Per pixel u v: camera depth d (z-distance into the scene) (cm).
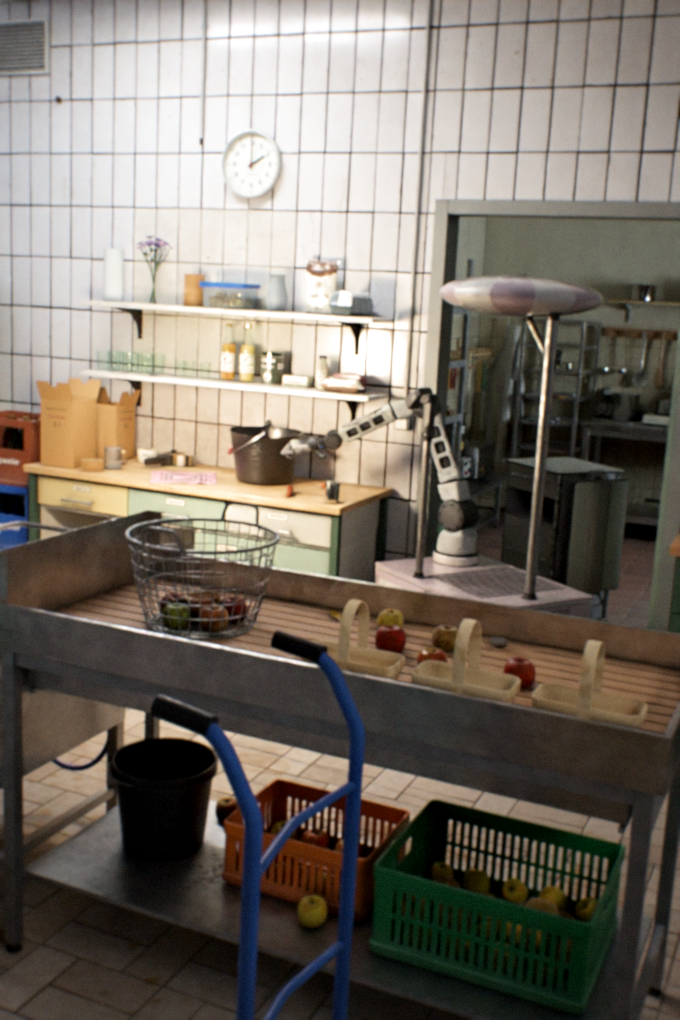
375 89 475.7
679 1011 275.0
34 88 547.2
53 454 509.1
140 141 527.1
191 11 505.7
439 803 285.8
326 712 232.7
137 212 533.9
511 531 589.6
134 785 284.6
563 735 211.9
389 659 245.7
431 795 386.8
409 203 477.3
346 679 229.5
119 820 312.7
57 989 271.4
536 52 445.7
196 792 289.9
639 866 212.1
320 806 172.0
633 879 212.9
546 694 230.9
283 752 416.3
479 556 475.5
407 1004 272.4
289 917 268.8
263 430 477.6
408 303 484.5
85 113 537.3
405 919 250.4
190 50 508.9
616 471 566.5
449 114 464.2
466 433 898.1
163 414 545.6
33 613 261.5
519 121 453.0
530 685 249.6
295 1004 270.2
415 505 497.9
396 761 235.6
